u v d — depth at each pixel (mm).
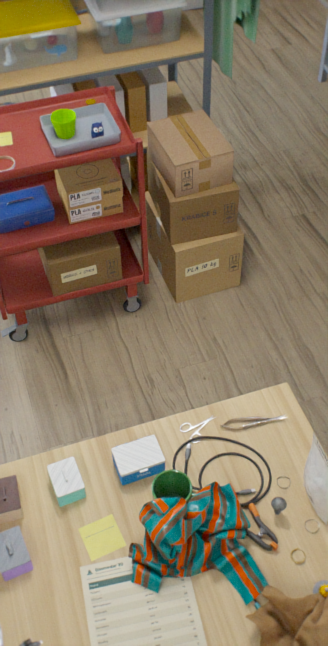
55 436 2729
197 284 3120
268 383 2870
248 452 1632
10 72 2755
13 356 2985
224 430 1672
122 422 2764
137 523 1526
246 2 2569
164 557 1415
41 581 1449
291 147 3885
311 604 1348
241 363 2938
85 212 2738
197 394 2842
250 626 1384
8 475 1606
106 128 2601
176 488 1545
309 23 4769
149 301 3171
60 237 2672
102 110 2654
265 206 3572
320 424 2741
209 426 1679
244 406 1714
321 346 2988
